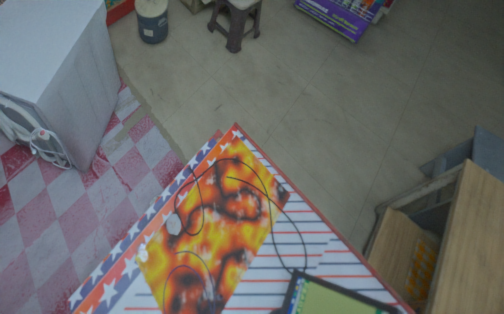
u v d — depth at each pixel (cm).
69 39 131.8
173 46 239.1
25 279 135.5
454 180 108.8
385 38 238.9
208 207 88.0
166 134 184.6
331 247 80.4
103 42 161.8
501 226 89.7
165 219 86.3
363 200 154.9
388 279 122.2
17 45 129.9
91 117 162.4
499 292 79.1
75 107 141.5
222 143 102.3
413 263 125.5
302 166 168.3
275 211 86.8
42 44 130.0
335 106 195.5
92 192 161.5
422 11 261.4
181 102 201.0
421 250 128.7
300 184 161.4
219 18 262.3
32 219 152.9
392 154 171.7
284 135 182.0
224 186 92.2
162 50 236.3
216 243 81.6
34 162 174.3
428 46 231.4
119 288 75.5
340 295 58.4
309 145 177.0
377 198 155.4
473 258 84.4
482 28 244.0
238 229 83.8
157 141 181.5
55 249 143.4
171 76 217.3
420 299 117.4
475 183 98.6
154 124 189.8
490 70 213.0
